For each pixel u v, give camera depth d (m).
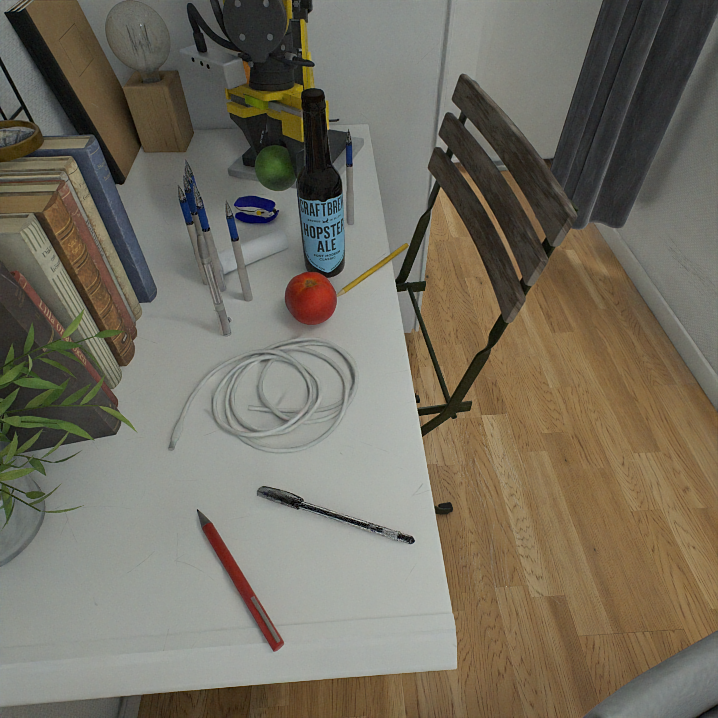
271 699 0.933
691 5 1.189
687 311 1.457
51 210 0.439
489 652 0.981
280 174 0.662
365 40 0.891
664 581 1.066
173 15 0.846
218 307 0.576
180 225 0.767
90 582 0.425
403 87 0.952
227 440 0.515
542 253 0.597
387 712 0.919
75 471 0.493
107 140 0.818
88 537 0.450
